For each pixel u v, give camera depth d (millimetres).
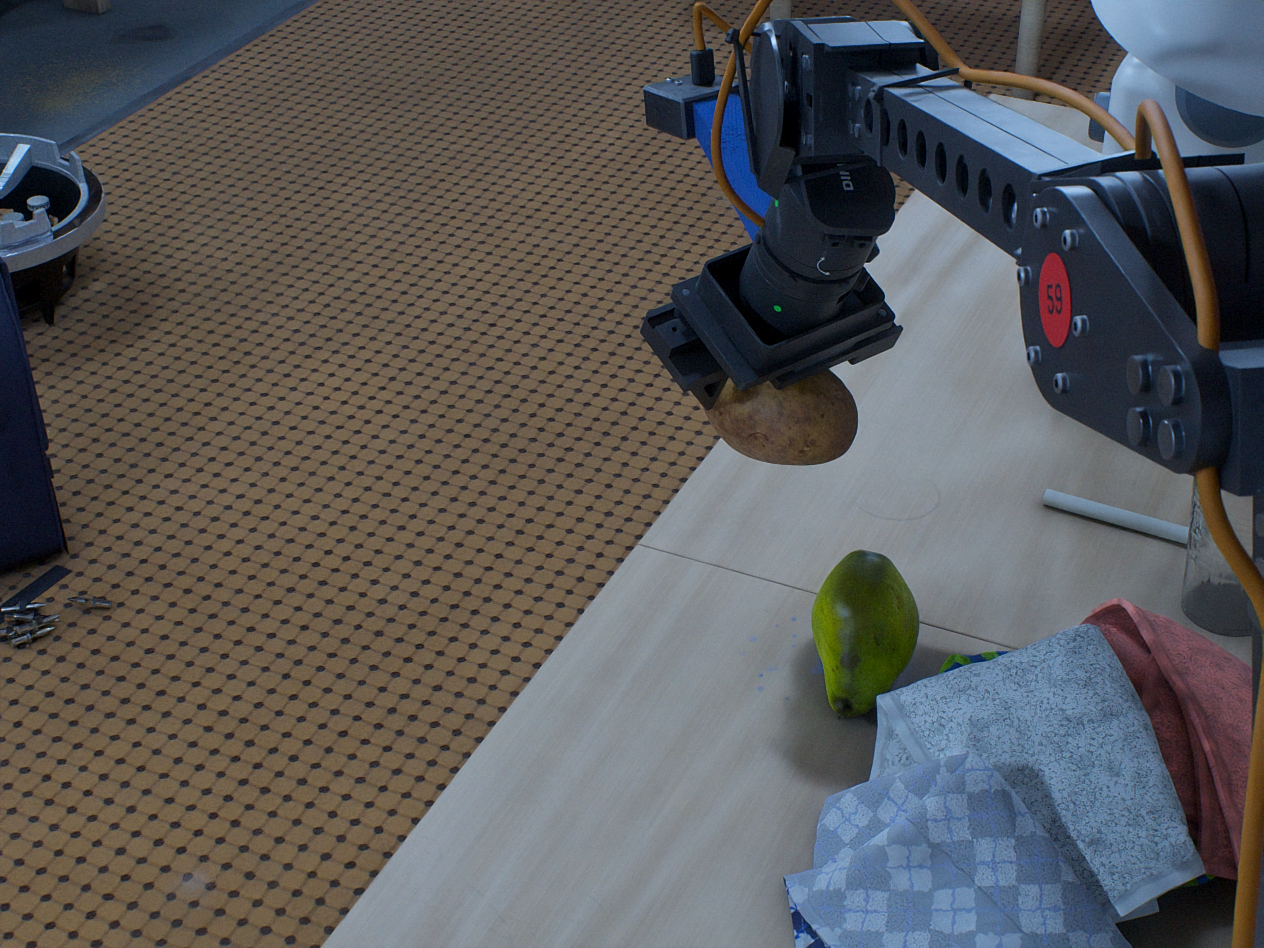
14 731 2192
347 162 3399
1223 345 493
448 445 2672
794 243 987
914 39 869
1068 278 538
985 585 1214
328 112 3571
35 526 2390
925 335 1465
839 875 985
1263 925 507
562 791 1061
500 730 1101
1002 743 1011
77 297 3003
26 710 2221
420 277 3062
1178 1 1016
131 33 3892
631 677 1140
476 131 3507
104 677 2269
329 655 2304
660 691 1130
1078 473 1316
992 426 1363
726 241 3167
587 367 2842
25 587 2405
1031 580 1218
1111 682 1007
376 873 2017
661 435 2696
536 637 2334
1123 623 1084
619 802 1055
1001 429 1360
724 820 1044
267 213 3238
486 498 2570
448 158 3415
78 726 2199
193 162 3396
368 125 3526
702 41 1071
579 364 2849
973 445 1343
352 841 2054
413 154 3428
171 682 2262
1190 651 1062
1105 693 1003
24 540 2387
